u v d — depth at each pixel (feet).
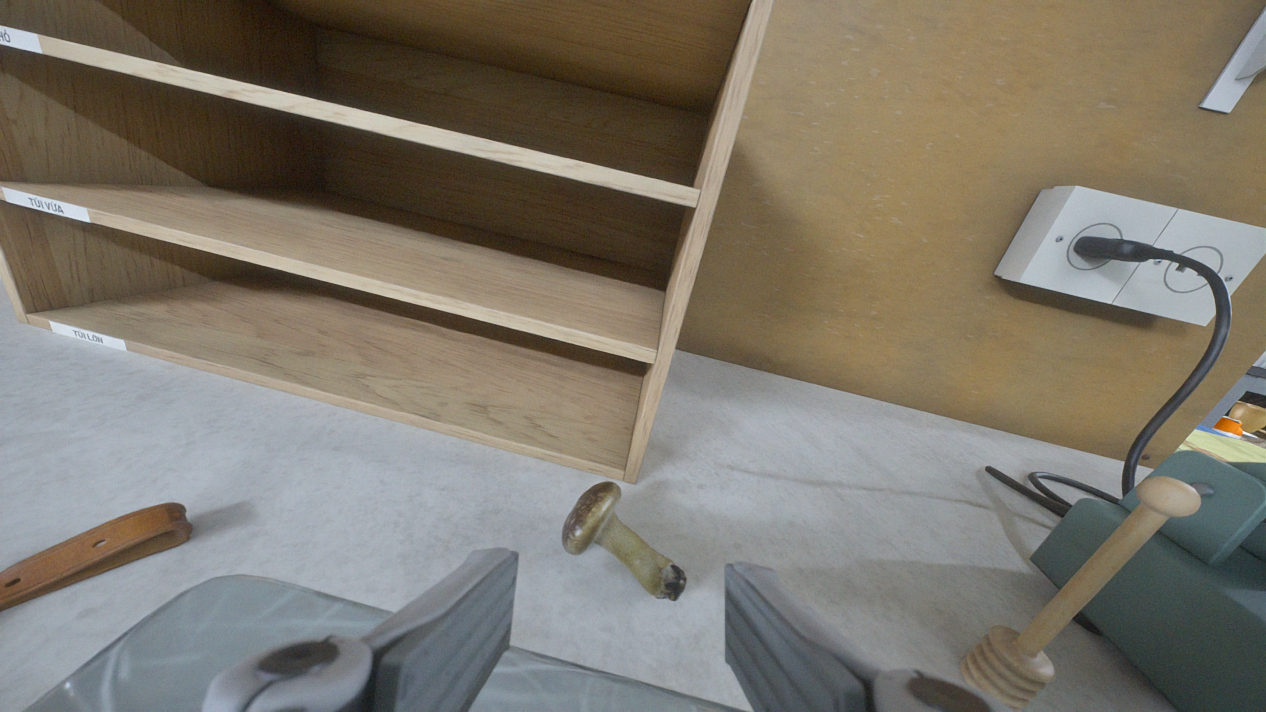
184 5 0.923
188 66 0.957
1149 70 1.101
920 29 1.131
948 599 0.673
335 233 0.902
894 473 1.018
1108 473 1.321
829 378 1.529
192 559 0.476
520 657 0.456
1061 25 1.091
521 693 0.425
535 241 1.381
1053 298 1.333
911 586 0.682
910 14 1.122
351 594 0.478
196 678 0.381
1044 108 1.159
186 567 0.467
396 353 0.977
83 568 0.428
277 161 1.220
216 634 0.415
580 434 0.834
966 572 0.743
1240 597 0.528
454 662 0.233
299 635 0.430
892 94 1.192
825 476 0.937
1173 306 1.193
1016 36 1.111
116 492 0.531
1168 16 1.059
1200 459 0.615
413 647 0.195
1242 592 0.540
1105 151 1.177
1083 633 0.669
